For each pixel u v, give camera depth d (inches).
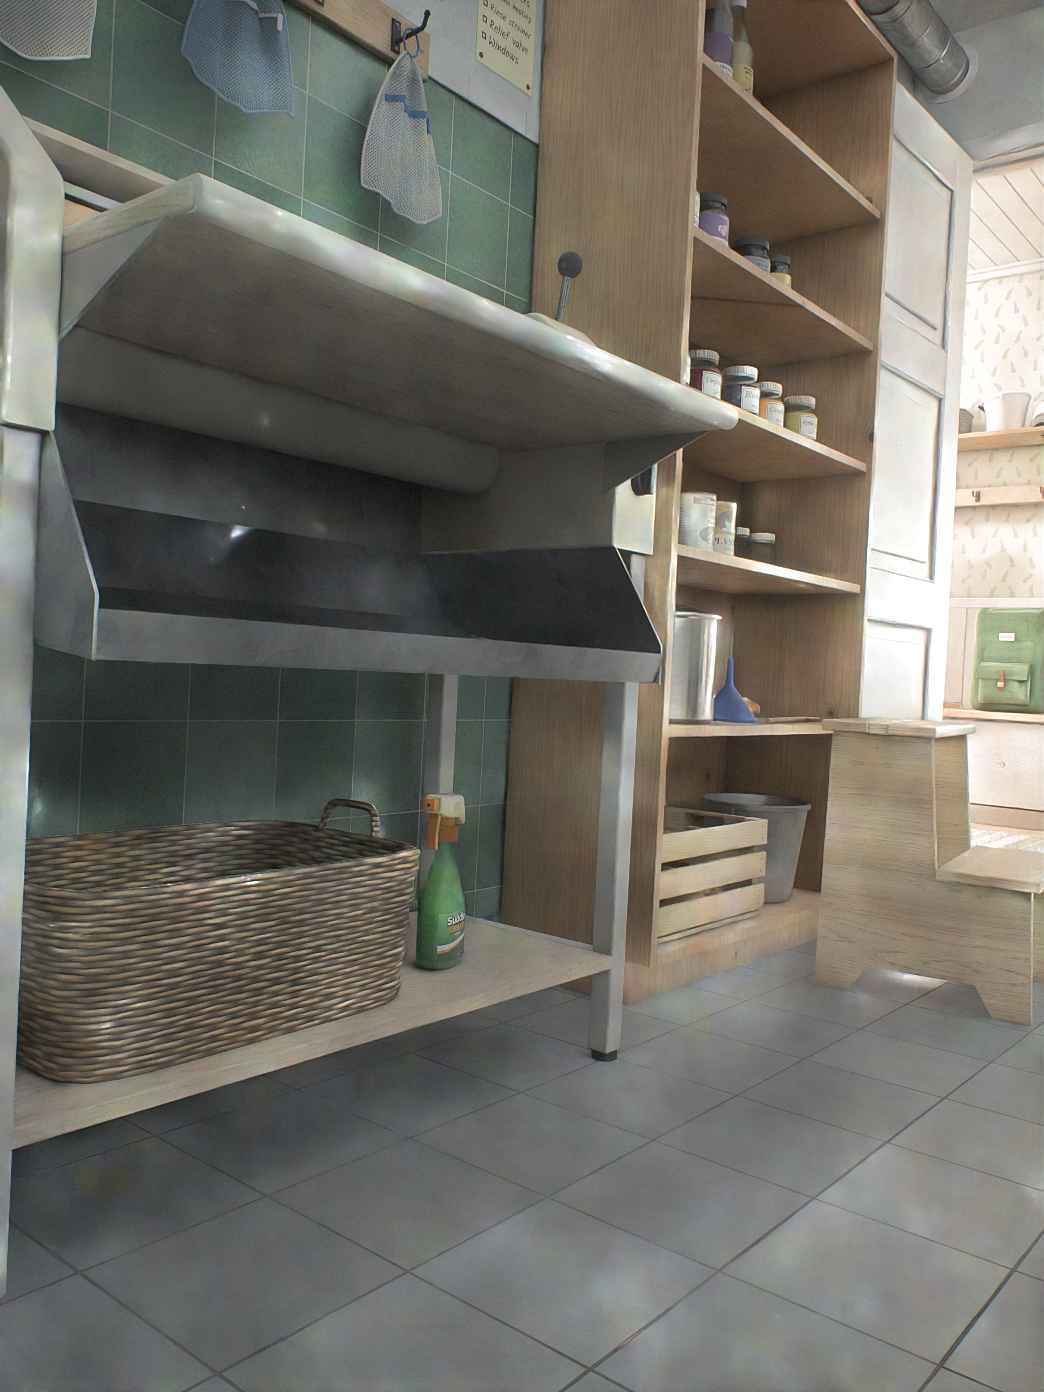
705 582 91.36
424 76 69.09
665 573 70.87
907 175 112.65
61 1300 36.32
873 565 111.77
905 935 76.03
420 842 72.93
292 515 60.04
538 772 77.07
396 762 70.91
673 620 71.16
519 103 77.01
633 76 73.22
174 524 54.14
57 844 49.67
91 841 50.96
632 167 73.12
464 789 75.99
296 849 57.31
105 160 44.38
